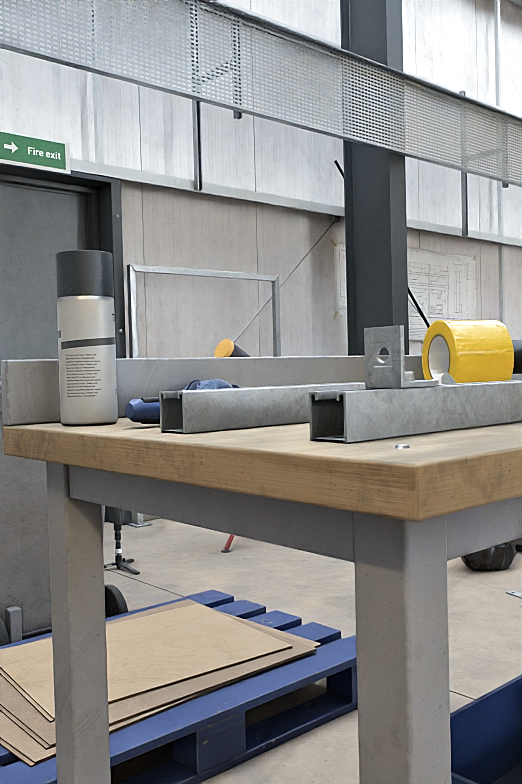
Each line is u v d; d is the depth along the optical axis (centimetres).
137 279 497.8
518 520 62.8
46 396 94.7
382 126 580.3
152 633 224.0
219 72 457.3
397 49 570.9
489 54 774.1
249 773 176.8
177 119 518.4
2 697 184.2
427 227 672.9
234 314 552.5
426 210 704.9
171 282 515.7
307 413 83.8
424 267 701.9
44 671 197.6
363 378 134.4
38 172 434.3
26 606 246.9
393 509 47.7
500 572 340.9
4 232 443.0
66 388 87.8
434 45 712.1
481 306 766.3
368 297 597.2
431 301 710.3
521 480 54.4
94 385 87.5
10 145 419.5
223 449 60.4
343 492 50.9
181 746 177.2
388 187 578.2
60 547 91.1
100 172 456.9
